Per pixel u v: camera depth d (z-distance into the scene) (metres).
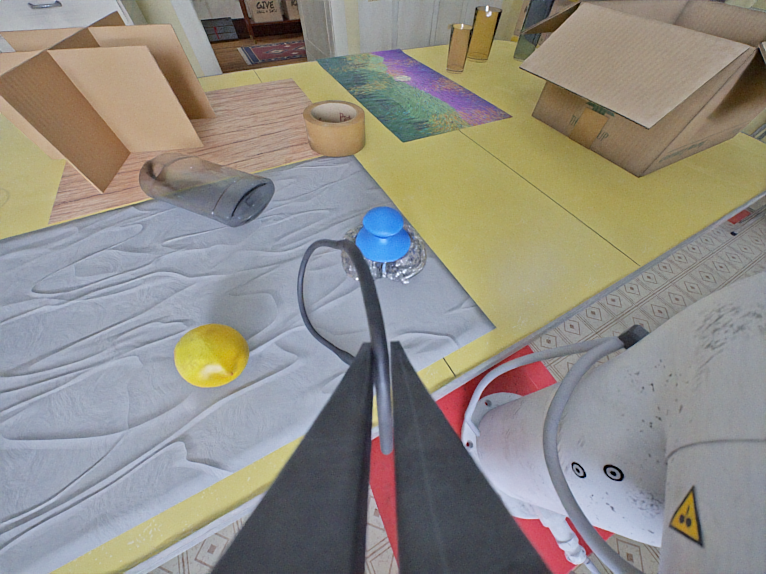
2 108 0.346
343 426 0.058
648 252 0.334
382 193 0.383
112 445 0.199
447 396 0.326
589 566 0.232
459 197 0.385
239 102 0.542
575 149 0.477
